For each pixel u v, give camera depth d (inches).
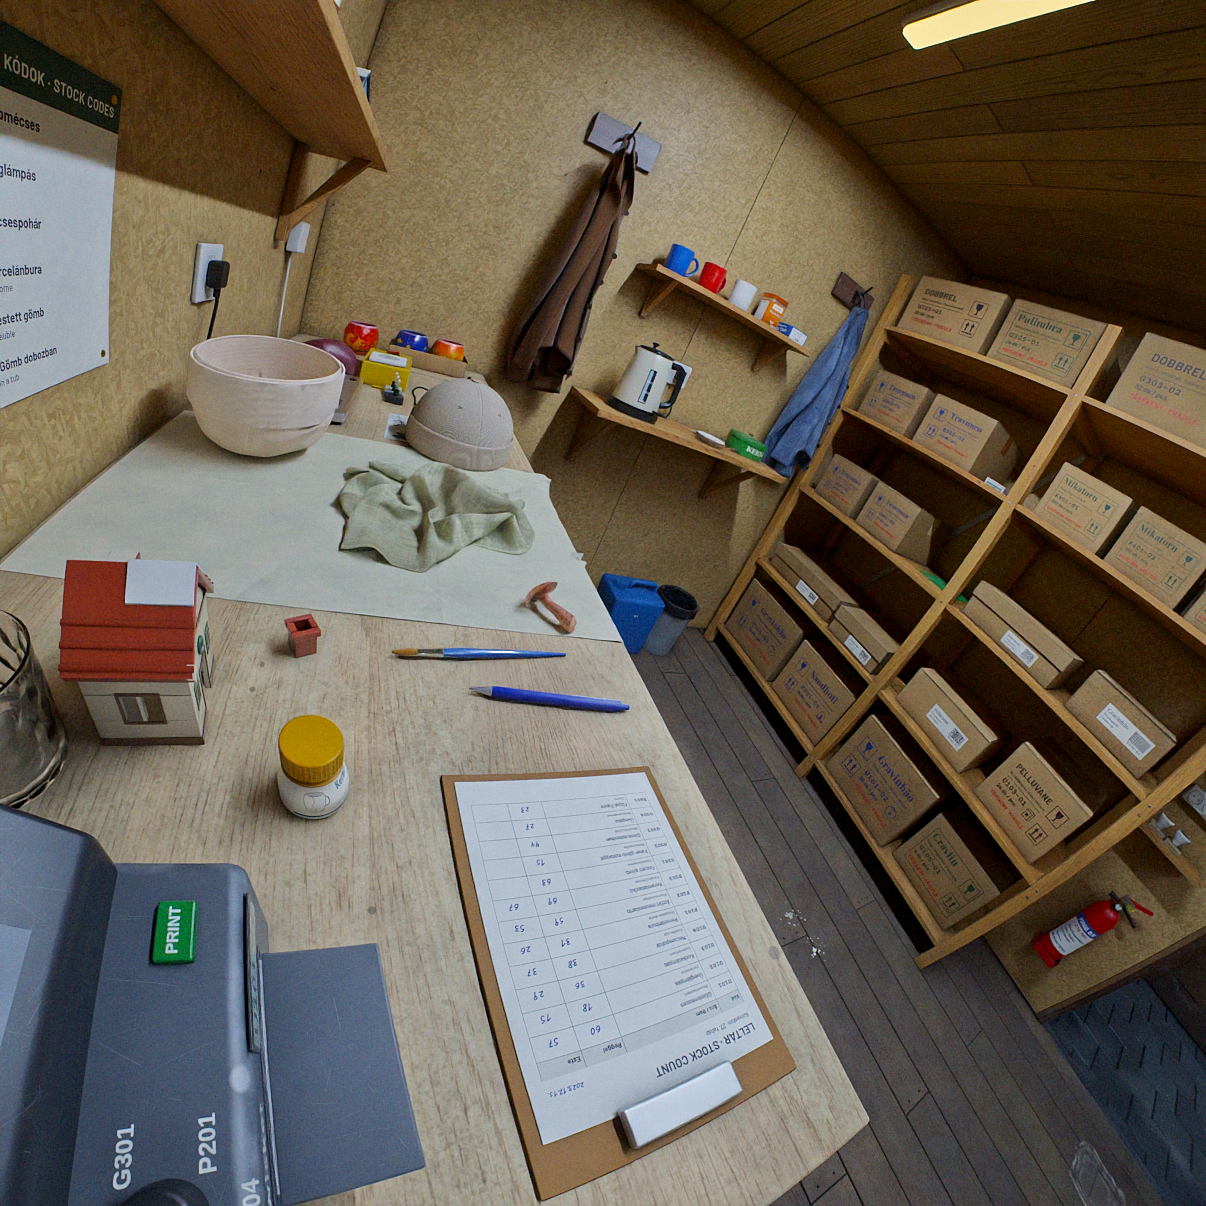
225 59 11.67
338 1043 5.12
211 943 4.66
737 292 55.42
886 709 76.66
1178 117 18.10
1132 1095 35.82
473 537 21.41
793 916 50.92
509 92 36.82
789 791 69.98
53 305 9.51
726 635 93.59
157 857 7.02
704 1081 7.29
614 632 20.47
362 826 9.84
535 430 64.43
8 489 9.64
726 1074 7.50
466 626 17.13
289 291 37.23
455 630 16.75
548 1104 6.41
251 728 10.39
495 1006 7.70
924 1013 42.85
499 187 43.47
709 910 11.20
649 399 56.77
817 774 76.16
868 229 57.10
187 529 14.71
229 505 16.89
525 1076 6.73
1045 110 25.66
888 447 81.61
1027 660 46.45
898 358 73.75
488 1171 5.26
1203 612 30.37
